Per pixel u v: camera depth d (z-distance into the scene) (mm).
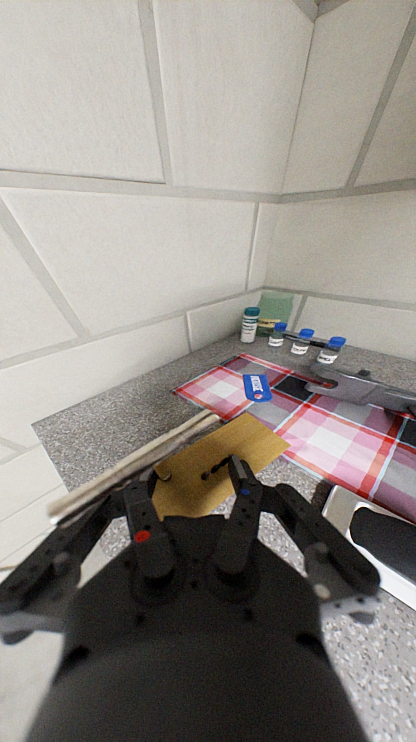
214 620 61
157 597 67
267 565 77
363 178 314
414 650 135
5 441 323
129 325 345
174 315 397
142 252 287
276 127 306
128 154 217
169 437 95
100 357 343
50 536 89
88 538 99
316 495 214
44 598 71
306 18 250
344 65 264
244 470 150
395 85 252
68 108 176
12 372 269
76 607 64
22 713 524
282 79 273
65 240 225
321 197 359
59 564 77
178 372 411
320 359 395
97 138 196
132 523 92
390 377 372
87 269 255
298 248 430
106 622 60
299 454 252
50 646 608
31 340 262
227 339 526
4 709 529
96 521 114
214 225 336
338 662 132
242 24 216
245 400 336
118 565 77
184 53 201
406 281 357
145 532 86
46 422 314
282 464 244
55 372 307
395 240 334
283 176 369
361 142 294
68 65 164
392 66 246
